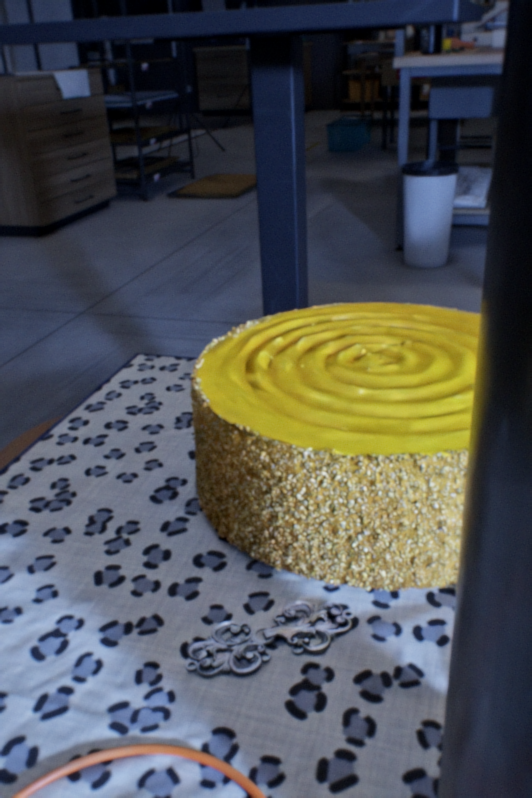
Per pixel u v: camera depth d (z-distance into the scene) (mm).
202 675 291
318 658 299
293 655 301
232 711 277
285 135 1188
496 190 126
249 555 356
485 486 143
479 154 6331
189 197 5194
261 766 256
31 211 4225
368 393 355
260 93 1170
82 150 4546
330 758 257
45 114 4151
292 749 261
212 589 339
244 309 2993
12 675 298
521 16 110
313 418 337
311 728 269
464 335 418
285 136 1188
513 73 115
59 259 3836
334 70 10348
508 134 119
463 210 3540
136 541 375
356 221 4297
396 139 7453
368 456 306
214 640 307
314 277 3343
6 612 332
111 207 5002
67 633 318
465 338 414
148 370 570
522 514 133
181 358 588
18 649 311
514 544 137
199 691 286
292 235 1258
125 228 4411
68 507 405
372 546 322
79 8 6373
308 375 378
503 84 121
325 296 3094
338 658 298
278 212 1247
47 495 417
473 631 158
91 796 248
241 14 880
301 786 248
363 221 4288
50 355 2642
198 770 255
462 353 393
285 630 309
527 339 121
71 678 295
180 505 402
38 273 3615
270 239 1273
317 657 299
